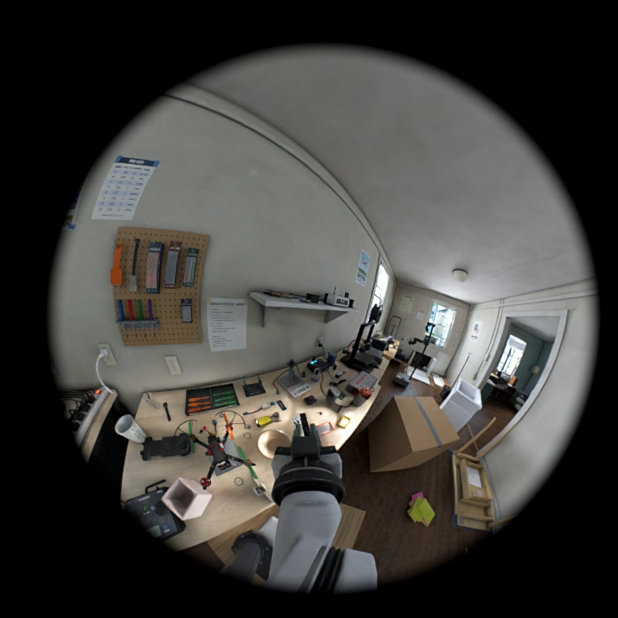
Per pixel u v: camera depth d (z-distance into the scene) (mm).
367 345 1121
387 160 223
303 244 630
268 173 257
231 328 474
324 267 827
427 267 1514
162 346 185
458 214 287
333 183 541
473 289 1033
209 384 397
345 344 1527
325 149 238
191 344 312
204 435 149
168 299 188
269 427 338
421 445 290
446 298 2282
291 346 829
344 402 603
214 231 262
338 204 677
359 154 241
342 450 655
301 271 695
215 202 193
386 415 776
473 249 444
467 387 591
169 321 204
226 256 354
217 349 429
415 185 317
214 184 137
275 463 54
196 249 218
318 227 652
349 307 837
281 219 462
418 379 2002
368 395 549
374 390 701
